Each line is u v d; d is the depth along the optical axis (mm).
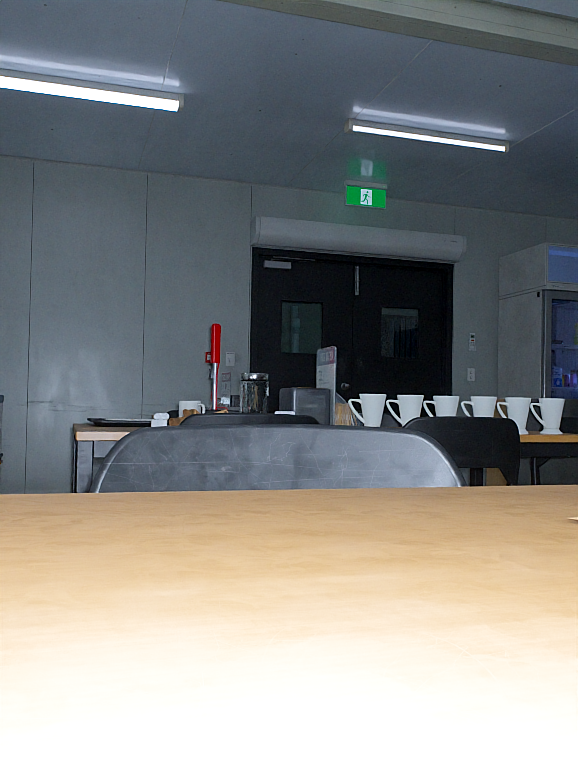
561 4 3341
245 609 300
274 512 573
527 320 6274
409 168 5668
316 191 6261
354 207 6364
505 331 6588
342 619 288
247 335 6064
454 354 6628
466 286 6676
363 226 6191
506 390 6550
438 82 4165
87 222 5702
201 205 5969
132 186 5808
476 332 6698
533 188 6120
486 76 4078
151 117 4757
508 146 5044
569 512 604
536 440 2494
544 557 417
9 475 5505
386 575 365
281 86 4255
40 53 3906
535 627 282
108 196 5752
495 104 4450
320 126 4854
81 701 204
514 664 241
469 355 6673
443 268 6596
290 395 2570
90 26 3616
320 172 5808
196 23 3569
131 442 819
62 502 606
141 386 5802
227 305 6019
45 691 211
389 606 308
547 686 222
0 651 244
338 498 668
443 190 6226
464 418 2303
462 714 201
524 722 196
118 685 217
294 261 6244
